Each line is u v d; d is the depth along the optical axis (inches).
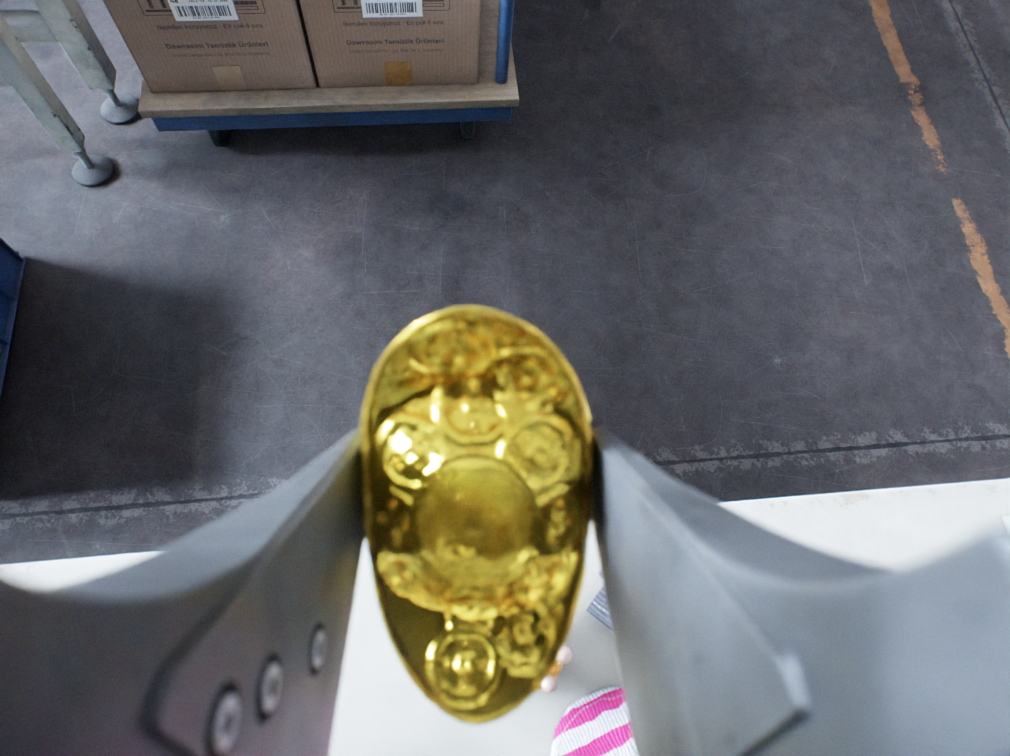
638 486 4.31
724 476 51.54
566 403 5.04
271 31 48.11
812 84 66.66
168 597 2.42
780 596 2.51
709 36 68.29
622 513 4.68
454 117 55.47
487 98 53.66
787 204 61.19
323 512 4.32
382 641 14.49
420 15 47.98
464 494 5.00
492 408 5.03
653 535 3.96
